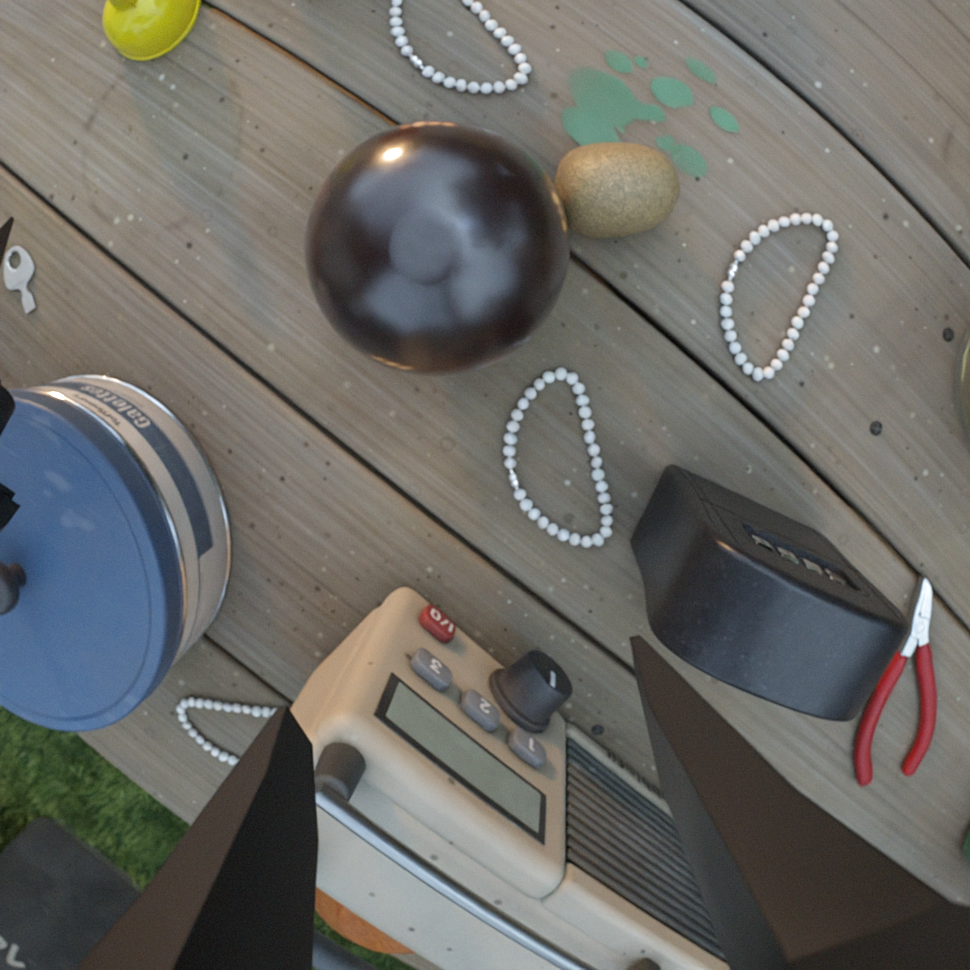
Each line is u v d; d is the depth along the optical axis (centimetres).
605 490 34.0
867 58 28.0
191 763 40.5
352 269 24.3
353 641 32.8
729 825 7.1
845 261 30.7
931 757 36.5
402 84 30.5
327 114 31.1
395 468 34.9
